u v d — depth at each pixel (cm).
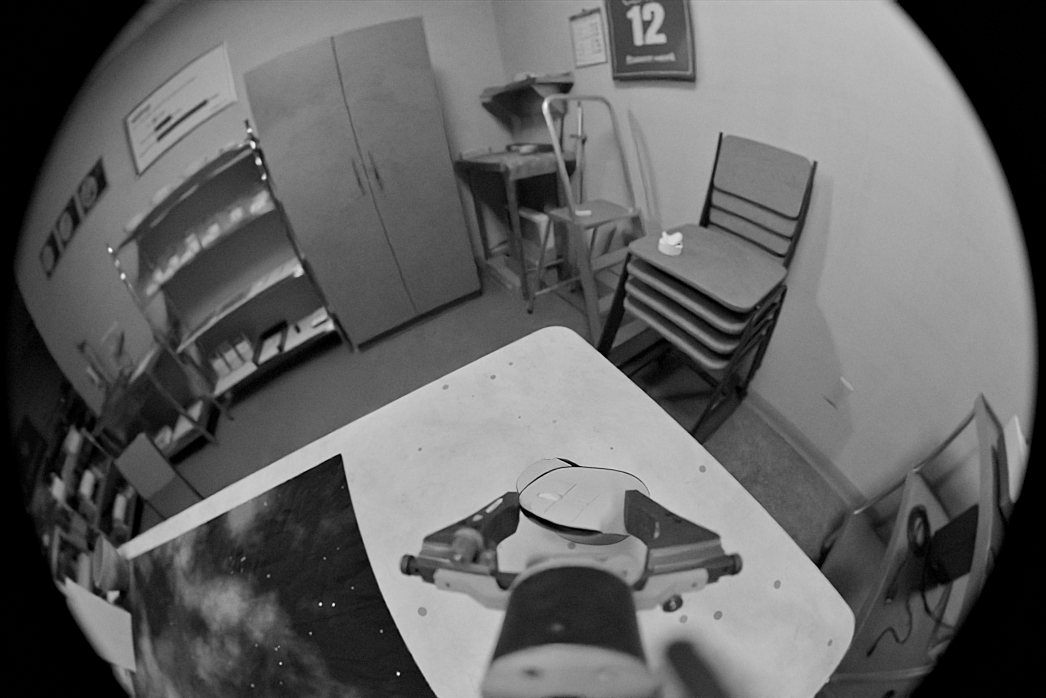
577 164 138.5
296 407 150.5
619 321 100.8
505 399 45.3
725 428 109.1
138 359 94.0
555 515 18.6
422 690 16.8
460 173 182.0
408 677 18.0
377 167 117.8
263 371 179.4
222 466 119.9
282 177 93.7
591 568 9.6
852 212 42.7
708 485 30.7
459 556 11.8
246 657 13.8
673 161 95.3
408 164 124.9
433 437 41.8
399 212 138.3
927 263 22.7
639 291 82.6
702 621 19.3
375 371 163.9
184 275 106.4
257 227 127.7
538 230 176.7
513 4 92.8
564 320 174.1
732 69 49.0
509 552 29.2
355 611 23.6
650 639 19.4
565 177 98.7
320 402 151.2
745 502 27.7
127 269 68.0
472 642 21.7
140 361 87.8
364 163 113.0
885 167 24.4
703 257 69.2
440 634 22.3
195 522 29.0
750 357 105.6
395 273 157.6
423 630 22.6
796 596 16.6
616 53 77.3
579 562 10.0
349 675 16.9
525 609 7.9
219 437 137.4
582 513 18.5
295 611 22.1
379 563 28.6
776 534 23.3
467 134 165.9
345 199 118.9
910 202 21.4
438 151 128.1
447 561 12.5
